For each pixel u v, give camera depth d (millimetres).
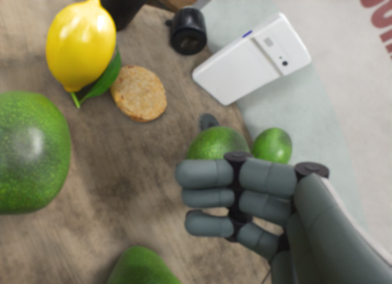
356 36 222
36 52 147
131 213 171
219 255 223
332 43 247
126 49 231
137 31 256
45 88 147
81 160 155
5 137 61
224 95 319
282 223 82
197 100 296
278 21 197
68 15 115
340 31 234
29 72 138
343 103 260
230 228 95
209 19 376
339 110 267
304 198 58
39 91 142
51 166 77
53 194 82
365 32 214
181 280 176
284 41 217
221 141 174
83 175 152
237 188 88
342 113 264
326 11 238
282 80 319
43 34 155
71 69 132
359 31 218
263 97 348
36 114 76
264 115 355
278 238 84
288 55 233
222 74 285
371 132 237
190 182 84
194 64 325
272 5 289
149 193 191
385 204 238
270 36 216
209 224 95
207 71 285
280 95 328
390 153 224
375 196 246
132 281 100
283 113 331
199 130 275
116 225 157
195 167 85
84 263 125
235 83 295
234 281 223
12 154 61
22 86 131
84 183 151
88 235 137
